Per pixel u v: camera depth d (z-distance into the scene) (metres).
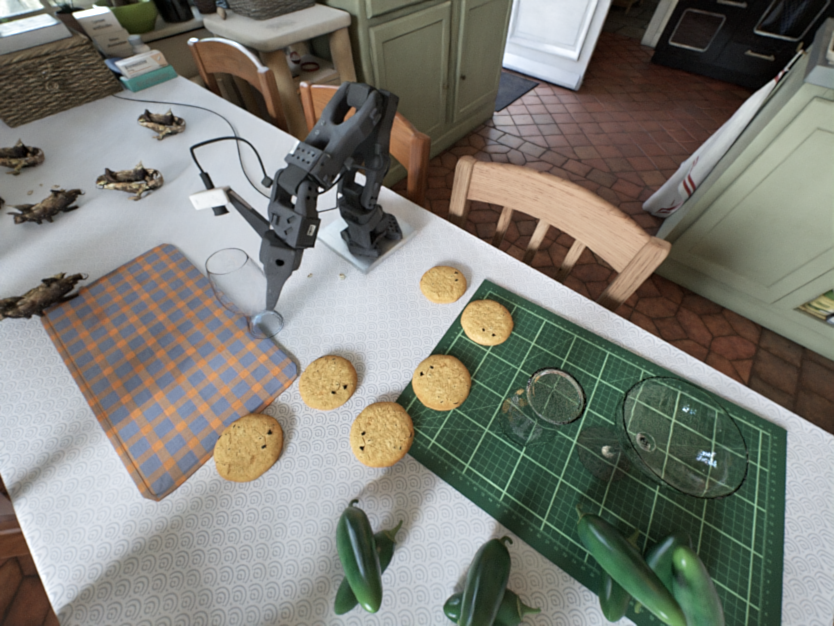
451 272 0.509
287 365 0.427
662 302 1.430
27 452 0.365
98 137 0.764
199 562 0.311
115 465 0.360
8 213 0.554
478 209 1.786
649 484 0.349
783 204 1.039
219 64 0.906
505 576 0.276
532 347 0.444
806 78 0.824
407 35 1.388
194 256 0.543
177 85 0.929
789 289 1.180
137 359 0.431
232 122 0.804
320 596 0.298
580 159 2.082
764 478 0.352
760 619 0.287
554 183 0.493
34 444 0.370
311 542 0.322
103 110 0.842
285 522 0.331
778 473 0.355
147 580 0.303
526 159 2.072
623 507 0.337
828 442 0.376
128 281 0.507
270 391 0.407
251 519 0.332
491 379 0.417
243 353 0.437
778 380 1.224
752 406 0.401
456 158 2.075
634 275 0.474
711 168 1.353
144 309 0.477
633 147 2.167
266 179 0.339
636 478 0.353
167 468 0.356
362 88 0.343
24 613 0.837
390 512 0.337
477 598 0.255
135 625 0.284
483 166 0.540
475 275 0.522
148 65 0.900
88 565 0.308
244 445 0.360
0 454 0.363
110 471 0.356
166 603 0.294
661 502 0.340
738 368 1.251
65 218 0.597
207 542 0.321
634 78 2.820
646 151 2.139
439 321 0.471
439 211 1.774
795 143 0.927
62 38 0.797
